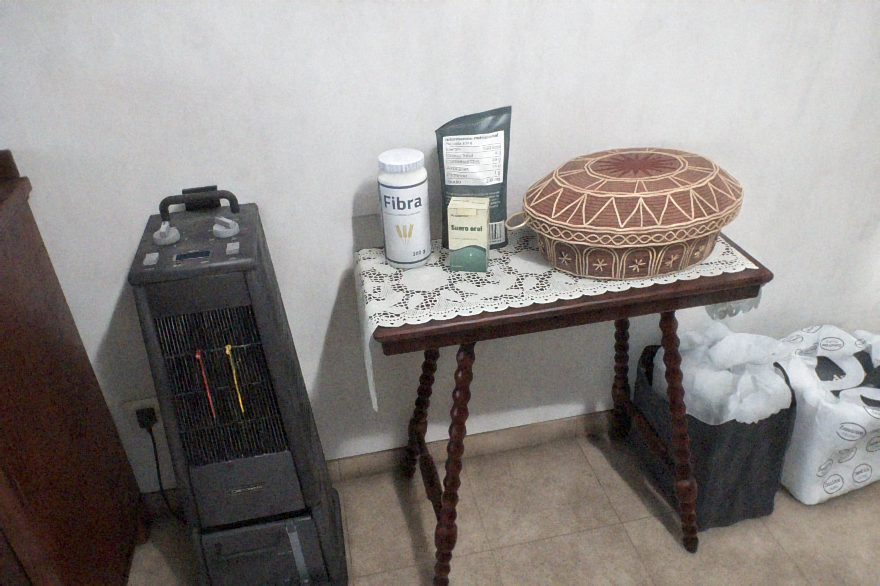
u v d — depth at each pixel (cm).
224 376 117.2
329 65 118.8
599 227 109.2
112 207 123.6
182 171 122.9
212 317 115.1
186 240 110.4
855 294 173.3
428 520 157.2
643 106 134.9
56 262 126.7
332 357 150.2
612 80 130.8
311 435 137.4
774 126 143.4
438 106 126.4
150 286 103.2
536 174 137.7
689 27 128.6
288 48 116.0
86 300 131.7
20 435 103.2
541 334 159.0
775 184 151.0
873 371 163.0
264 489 125.1
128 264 129.7
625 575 142.9
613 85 131.4
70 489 118.1
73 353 128.2
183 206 126.2
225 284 105.4
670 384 128.7
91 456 129.6
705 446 139.6
